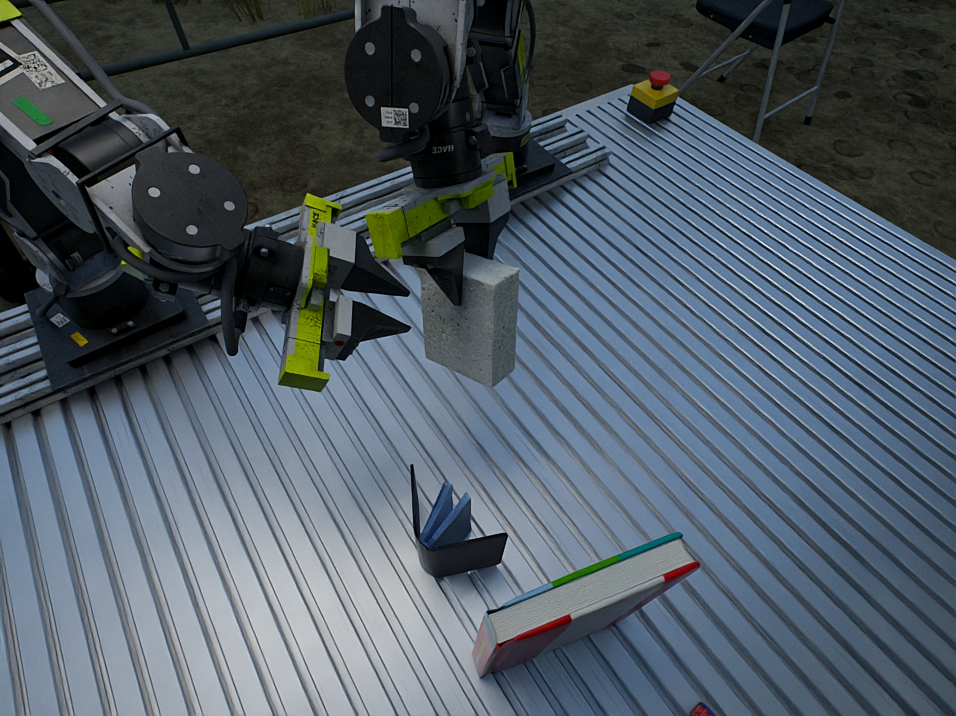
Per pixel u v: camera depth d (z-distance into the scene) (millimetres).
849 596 573
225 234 329
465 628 540
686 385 725
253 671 512
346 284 473
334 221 484
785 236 915
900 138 2442
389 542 587
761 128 2232
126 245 350
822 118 2524
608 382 723
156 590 561
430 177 406
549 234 897
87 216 353
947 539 614
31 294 729
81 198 333
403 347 760
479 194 415
